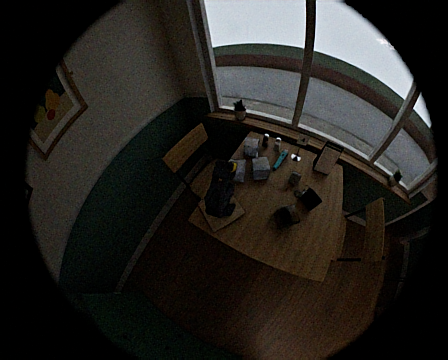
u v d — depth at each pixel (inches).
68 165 11.57
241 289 32.95
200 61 23.80
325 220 18.01
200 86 31.05
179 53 22.46
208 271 37.86
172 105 34.81
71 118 9.02
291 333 17.16
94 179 19.41
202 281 35.54
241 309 27.92
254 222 20.01
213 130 45.78
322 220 18.14
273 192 22.61
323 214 18.70
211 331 21.79
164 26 14.17
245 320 24.72
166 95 30.82
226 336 20.14
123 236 31.76
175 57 23.96
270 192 22.68
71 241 11.64
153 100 27.88
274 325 21.53
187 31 15.76
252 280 34.61
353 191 29.20
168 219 50.89
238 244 18.26
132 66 16.48
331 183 21.79
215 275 36.84
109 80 13.62
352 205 33.42
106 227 24.72
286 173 24.52
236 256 40.57
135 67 17.35
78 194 15.22
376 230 12.67
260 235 18.67
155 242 44.86
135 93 21.85
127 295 21.62
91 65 7.23
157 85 26.23
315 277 12.87
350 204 33.84
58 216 8.76
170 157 28.37
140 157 32.24
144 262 39.18
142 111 26.55
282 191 22.48
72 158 12.35
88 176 17.65
